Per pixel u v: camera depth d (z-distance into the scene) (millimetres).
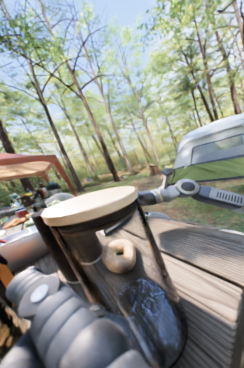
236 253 228
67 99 12796
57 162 3229
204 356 122
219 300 164
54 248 236
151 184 4787
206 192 345
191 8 3975
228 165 2951
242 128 2880
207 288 182
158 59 12897
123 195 109
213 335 134
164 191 357
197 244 274
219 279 190
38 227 234
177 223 381
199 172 3339
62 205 134
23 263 347
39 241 376
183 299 175
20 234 412
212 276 197
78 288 234
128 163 13895
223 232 292
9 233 705
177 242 296
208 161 3256
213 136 3270
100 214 93
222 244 257
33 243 367
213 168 3135
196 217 1520
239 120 2907
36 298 53
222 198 331
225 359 117
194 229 331
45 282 59
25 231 421
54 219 94
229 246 248
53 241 233
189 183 356
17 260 340
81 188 8734
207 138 3361
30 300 53
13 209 2153
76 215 90
